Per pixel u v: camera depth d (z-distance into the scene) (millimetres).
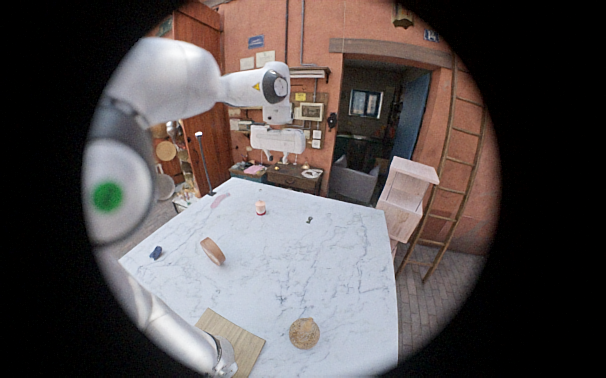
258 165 2048
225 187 1362
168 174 2872
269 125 1746
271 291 603
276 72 339
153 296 200
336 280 650
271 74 326
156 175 110
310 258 761
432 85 1121
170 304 486
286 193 1304
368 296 571
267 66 360
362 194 2160
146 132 108
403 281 1360
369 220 1018
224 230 908
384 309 510
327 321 492
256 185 1409
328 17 1080
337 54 1235
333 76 1349
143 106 115
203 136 1654
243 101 376
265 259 748
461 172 1223
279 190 1344
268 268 703
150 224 1961
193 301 521
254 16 1266
